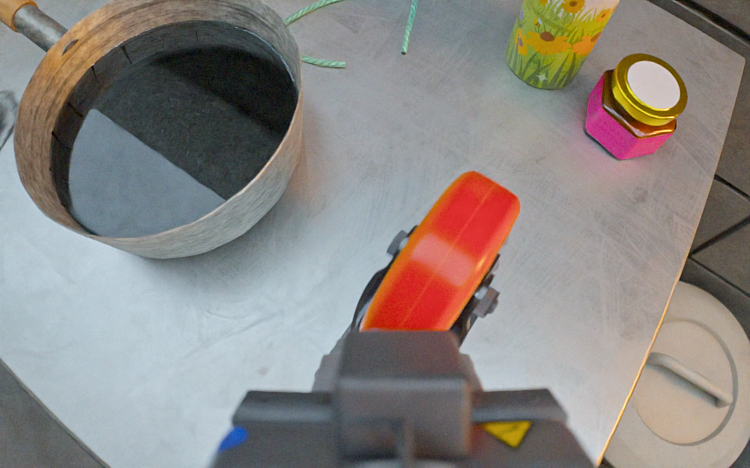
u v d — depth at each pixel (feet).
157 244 0.843
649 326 1.017
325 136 1.166
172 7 1.065
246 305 1.011
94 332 0.973
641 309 1.031
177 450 0.895
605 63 1.283
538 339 1.003
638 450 2.144
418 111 1.200
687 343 2.338
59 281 1.011
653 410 2.211
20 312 0.979
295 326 0.999
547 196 1.126
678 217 1.118
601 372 0.979
